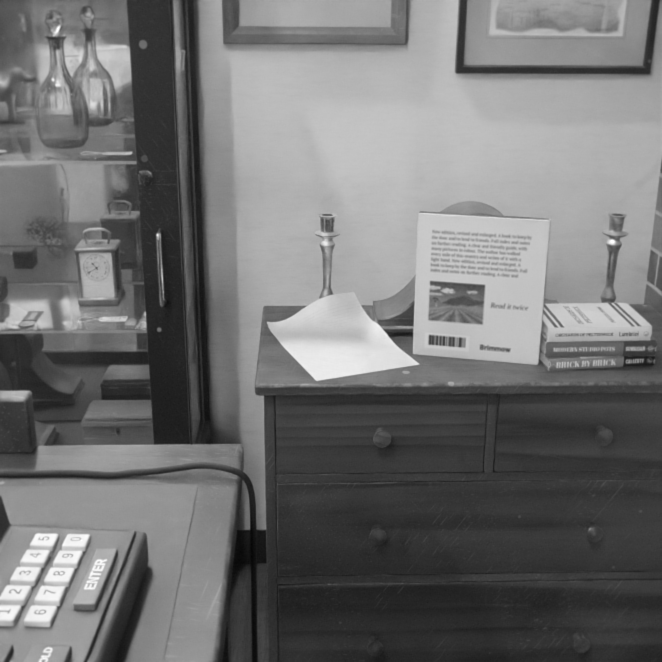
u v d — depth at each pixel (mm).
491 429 1727
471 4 2107
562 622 1872
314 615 1847
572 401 1713
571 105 2205
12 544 747
